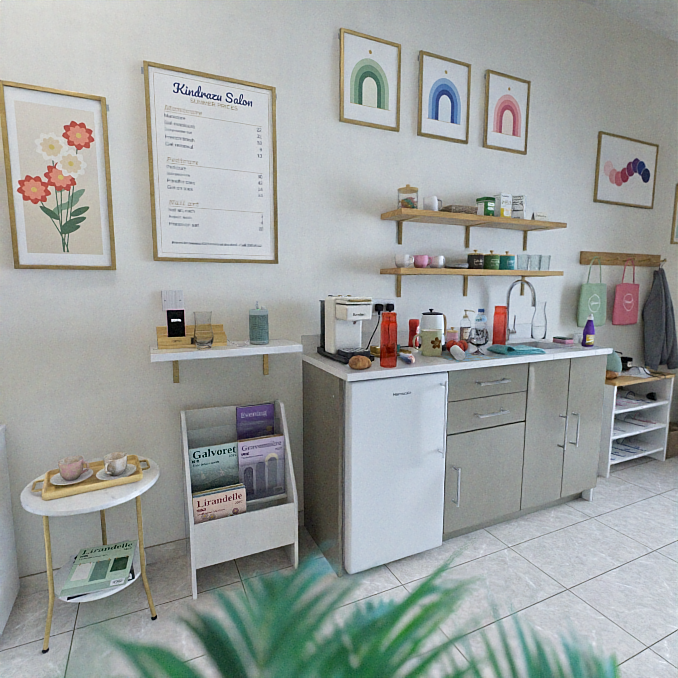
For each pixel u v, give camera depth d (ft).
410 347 6.964
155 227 5.651
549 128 8.524
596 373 7.491
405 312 7.566
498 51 7.772
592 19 8.682
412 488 6.002
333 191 6.723
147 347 5.833
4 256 5.053
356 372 5.368
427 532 6.216
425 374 5.896
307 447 6.767
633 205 9.834
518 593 5.584
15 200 5.003
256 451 5.986
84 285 5.434
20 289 5.155
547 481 7.264
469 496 6.521
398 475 5.871
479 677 1.532
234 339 6.328
